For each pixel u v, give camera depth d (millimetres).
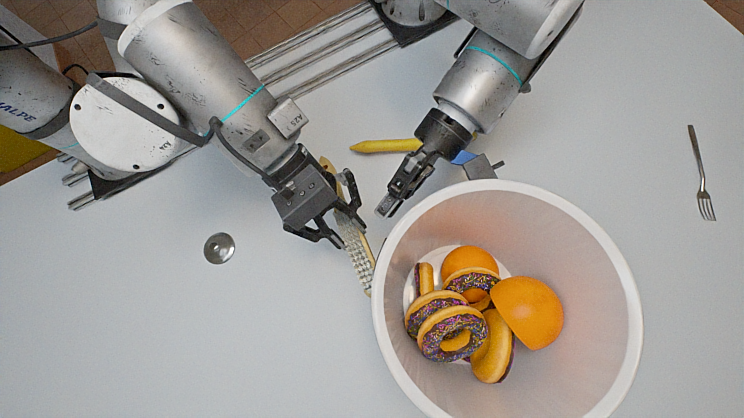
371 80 744
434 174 666
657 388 526
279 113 378
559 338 437
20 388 633
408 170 425
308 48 788
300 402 575
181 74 336
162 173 734
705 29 693
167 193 719
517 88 420
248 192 699
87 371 629
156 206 712
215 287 648
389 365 335
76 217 726
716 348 533
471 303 562
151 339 633
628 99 667
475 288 498
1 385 639
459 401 377
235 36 1820
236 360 606
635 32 708
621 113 661
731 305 547
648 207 605
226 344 616
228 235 670
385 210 469
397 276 472
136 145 348
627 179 623
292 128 389
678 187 609
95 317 657
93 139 335
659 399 522
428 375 415
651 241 588
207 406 589
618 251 342
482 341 471
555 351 431
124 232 703
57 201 742
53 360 642
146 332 638
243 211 688
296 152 425
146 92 337
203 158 734
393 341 363
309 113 737
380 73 747
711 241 578
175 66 332
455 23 764
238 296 639
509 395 407
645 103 661
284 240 661
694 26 697
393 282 442
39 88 512
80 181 746
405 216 377
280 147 395
